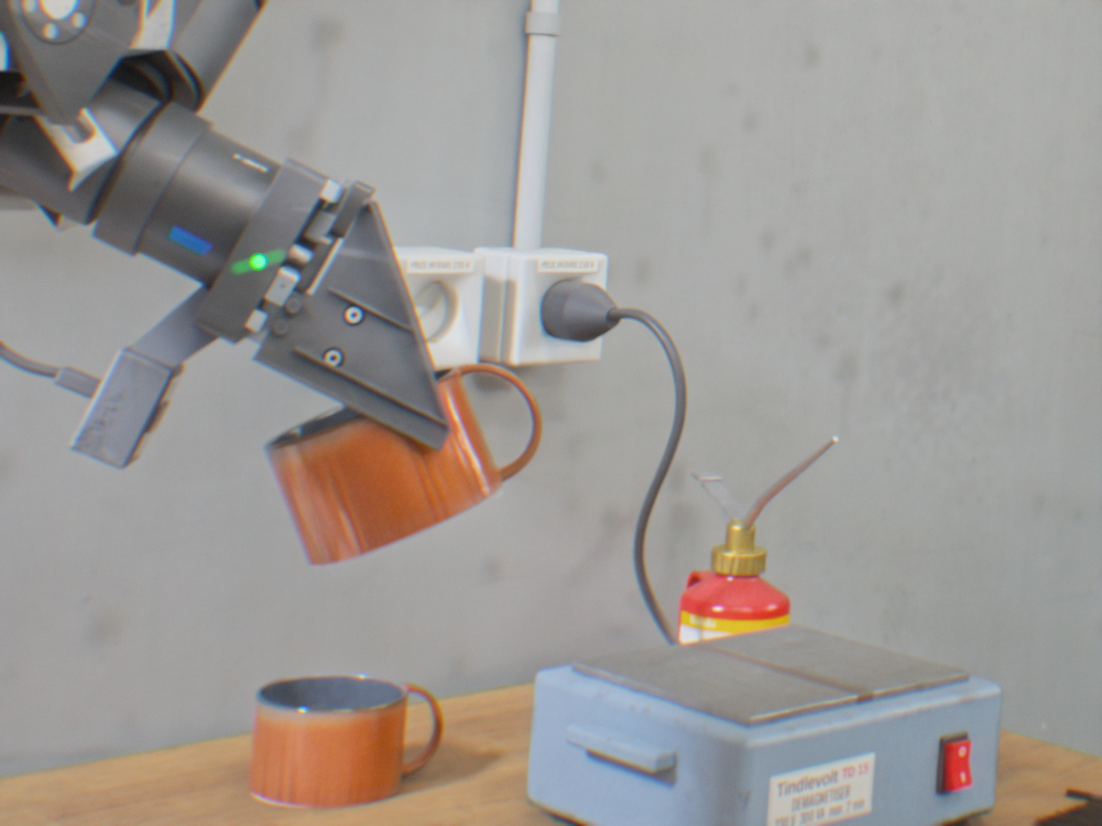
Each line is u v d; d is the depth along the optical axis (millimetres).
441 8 1484
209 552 1374
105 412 893
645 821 1183
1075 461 2005
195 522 1366
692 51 1649
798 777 1166
